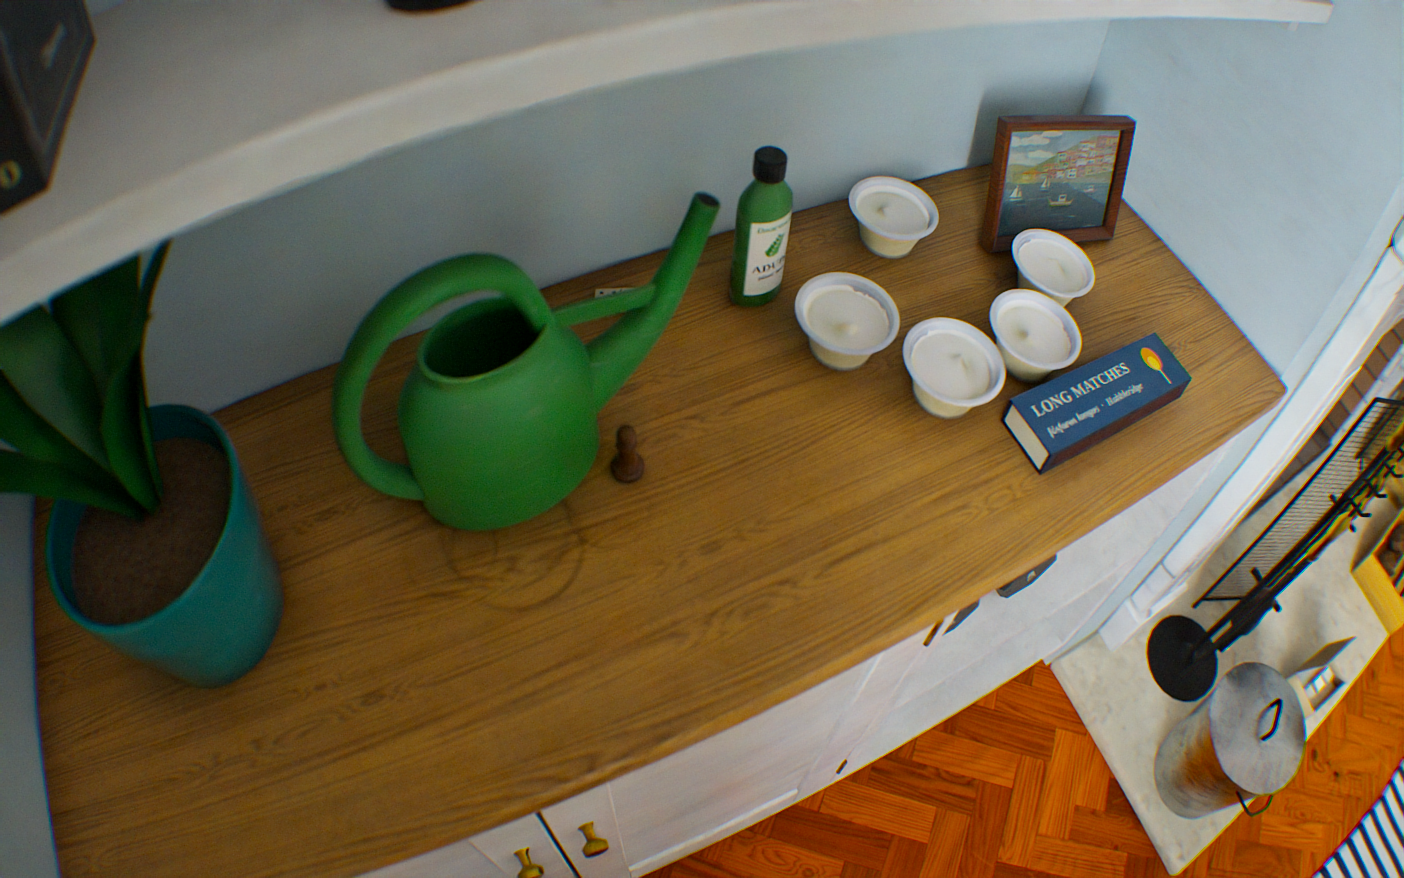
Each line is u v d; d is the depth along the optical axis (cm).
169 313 58.5
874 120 80.6
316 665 55.5
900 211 81.0
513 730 54.2
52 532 44.2
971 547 63.9
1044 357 71.2
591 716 55.2
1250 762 100.7
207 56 32.9
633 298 59.9
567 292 77.0
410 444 55.6
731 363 73.0
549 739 54.1
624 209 75.4
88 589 45.0
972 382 69.1
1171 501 97.1
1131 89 84.3
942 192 88.7
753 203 67.8
